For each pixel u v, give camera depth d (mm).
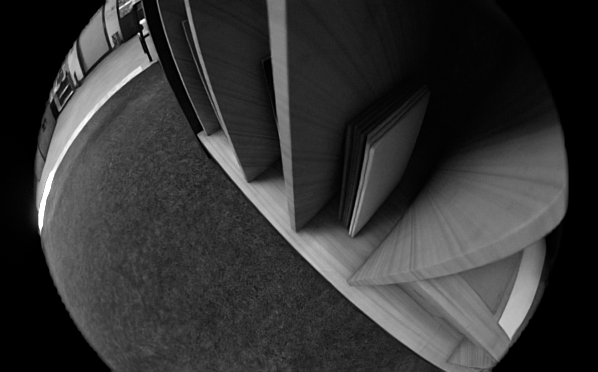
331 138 259
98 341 265
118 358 277
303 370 431
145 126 885
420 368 387
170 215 664
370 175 288
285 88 142
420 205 374
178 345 434
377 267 301
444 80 529
